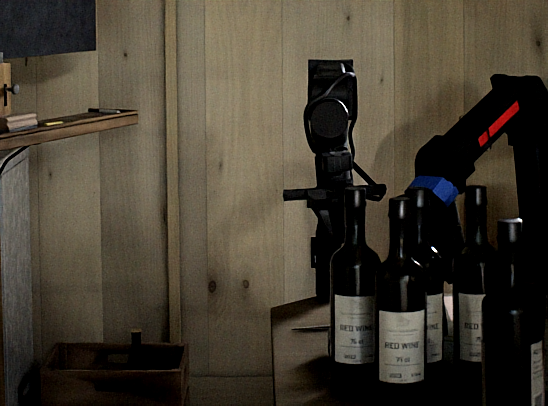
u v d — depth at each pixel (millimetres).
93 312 3971
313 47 3947
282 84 3951
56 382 3613
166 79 3934
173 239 3951
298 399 1863
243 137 3955
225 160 3957
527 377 1582
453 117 3955
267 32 3945
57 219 3962
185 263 3968
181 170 3958
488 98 2120
